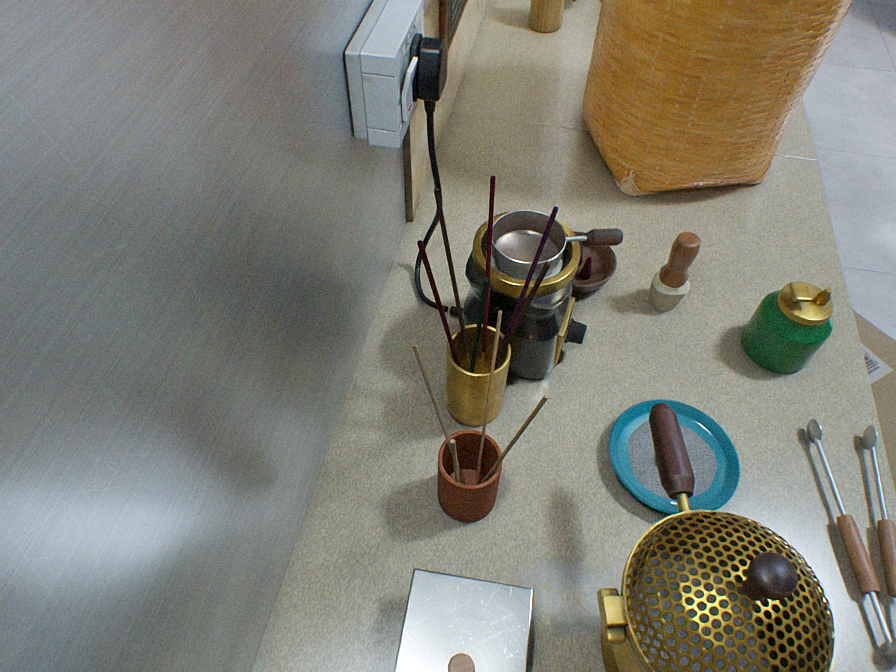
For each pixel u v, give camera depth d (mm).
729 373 627
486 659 434
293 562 511
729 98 656
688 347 645
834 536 530
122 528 268
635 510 541
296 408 466
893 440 1309
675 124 693
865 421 597
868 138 2351
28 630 222
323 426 544
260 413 399
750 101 660
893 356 1436
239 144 314
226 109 296
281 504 469
